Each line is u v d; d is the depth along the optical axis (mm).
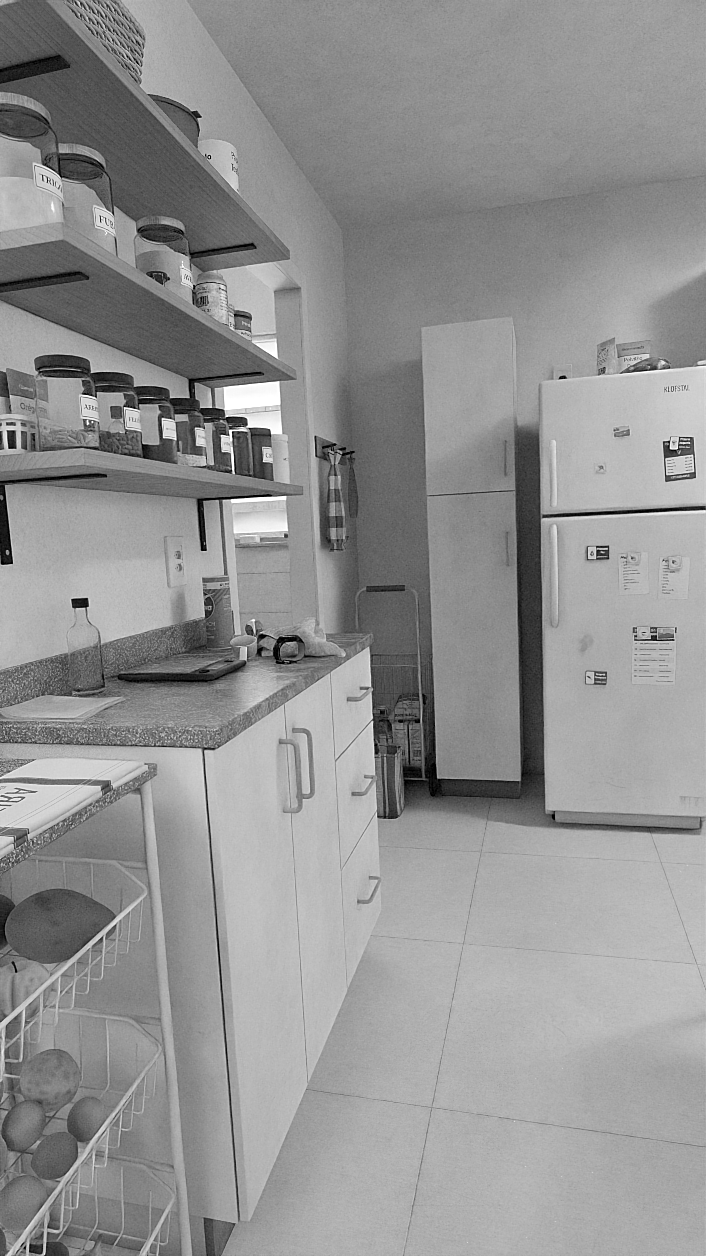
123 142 1312
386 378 3409
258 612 3713
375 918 2010
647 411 2550
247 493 1796
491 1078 1567
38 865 1148
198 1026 1117
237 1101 1122
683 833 2750
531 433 3289
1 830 773
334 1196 1304
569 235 3142
